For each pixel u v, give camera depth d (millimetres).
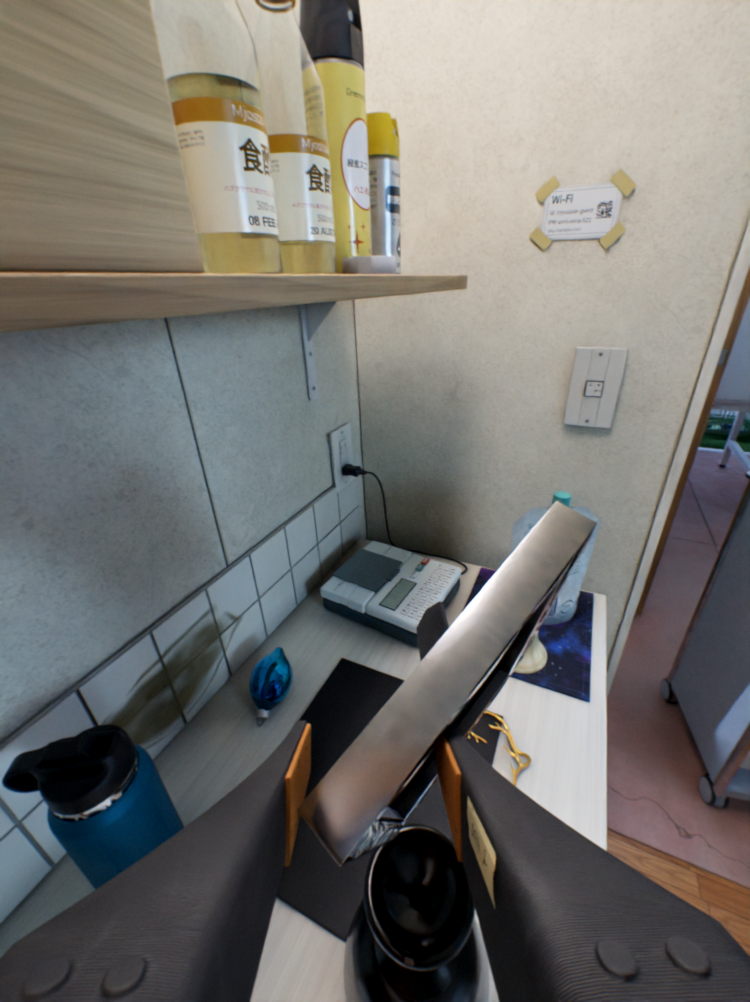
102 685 427
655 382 613
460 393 741
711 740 1196
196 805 461
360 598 682
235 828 75
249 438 571
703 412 1434
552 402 684
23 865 386
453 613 716
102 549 411
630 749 1351
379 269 438
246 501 587
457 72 556
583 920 56
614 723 1431
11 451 331
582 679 588
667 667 1628
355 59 410
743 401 2064
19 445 335
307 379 661
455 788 97
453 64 554
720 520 2580
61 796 297
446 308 690
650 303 576
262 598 644
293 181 364
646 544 720
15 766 305
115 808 316
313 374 669
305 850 420
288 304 266
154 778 350
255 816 79
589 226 566
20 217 149
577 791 463
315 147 361
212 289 212
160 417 444
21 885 388
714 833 1142
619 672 1614
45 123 151
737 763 1073
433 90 574
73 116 159
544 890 61
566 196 563
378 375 792
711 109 477
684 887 1044
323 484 766
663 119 496
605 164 534
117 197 177
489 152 578
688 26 458
